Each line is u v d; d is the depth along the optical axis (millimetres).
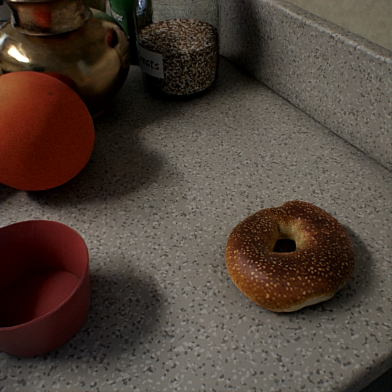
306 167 441
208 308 330
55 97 374
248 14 525
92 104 470
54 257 348
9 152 359
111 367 299
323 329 315
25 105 358
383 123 416
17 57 431
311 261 320
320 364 297
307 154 455
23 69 430
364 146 447
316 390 285
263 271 316
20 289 342
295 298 310
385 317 321
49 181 390
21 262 345
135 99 538
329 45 436
